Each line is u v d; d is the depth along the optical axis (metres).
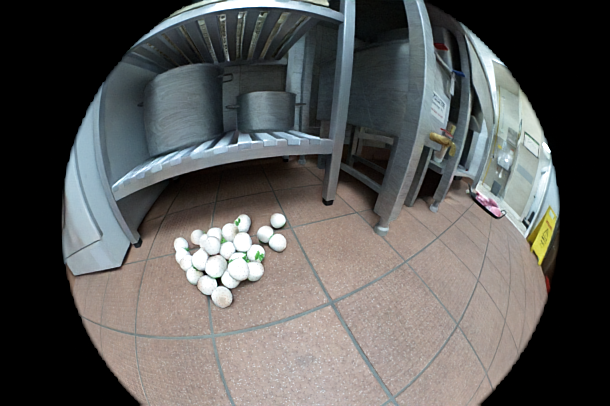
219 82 0.265
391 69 0.210
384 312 0.212
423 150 0.382
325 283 0.259
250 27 0.139
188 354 0.117
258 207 0.432
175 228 0.329
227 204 0.436
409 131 0.214
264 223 0.378
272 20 0.125
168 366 0.081
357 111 0.377
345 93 0.263
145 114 0.162
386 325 0.193
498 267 0.247
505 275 0.208
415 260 0.305
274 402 0.094
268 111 0.348
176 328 0.144
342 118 0.304
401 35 0.214
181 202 0.435
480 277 0.237
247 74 0.439
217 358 0.131
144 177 0.183
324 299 0.234
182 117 0.227
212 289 0.201
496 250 0.319
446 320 0.175
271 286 0.246
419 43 0.081
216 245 0.244
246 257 0.263
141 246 0.250
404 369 0.125
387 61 0.203
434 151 0.467
